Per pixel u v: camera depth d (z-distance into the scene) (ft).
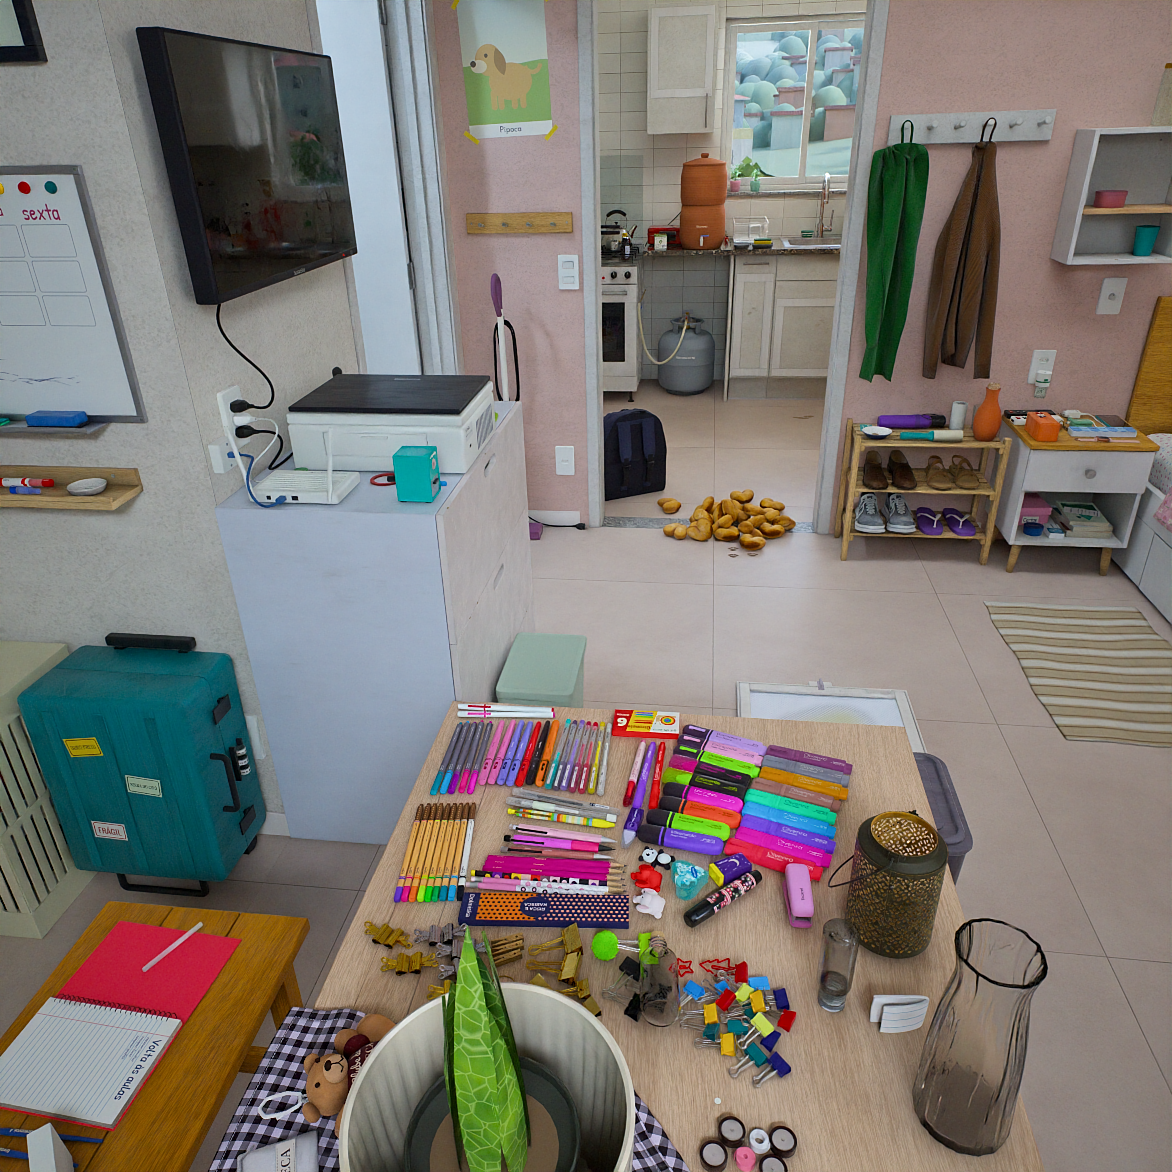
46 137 4.987
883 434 10.930
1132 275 10.297
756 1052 2.782
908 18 9.465
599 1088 2.327
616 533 12.425
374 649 6.219
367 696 6.418
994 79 9.611
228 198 5.477
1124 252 10.183
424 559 5.833
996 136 9.797
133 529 6.101
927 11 9.417
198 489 5.890
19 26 4.687
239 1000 4.169
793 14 16.464
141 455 5.829
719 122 17.394
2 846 5.997
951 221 10.074
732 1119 2.599
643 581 11.100
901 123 9.857
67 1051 3.923
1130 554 10.716
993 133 9.788
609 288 17.201
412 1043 2.323
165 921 4.599
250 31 6.143
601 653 9.612
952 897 3.341
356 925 3.293
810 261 16.682
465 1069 1.923
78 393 5.653
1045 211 10.115
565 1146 2.158
